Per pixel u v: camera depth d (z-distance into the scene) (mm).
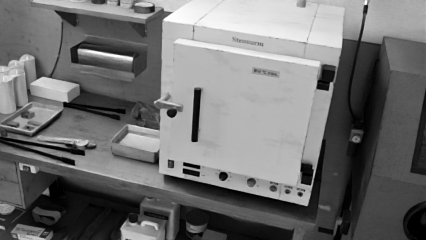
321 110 1527
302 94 1452
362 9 1939
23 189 2046
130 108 2364
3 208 2436
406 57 1679
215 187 1822
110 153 1977
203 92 1541
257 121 1537
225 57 1464
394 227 1609
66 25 2348
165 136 1738
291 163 1576
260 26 1553
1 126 2061
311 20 1681
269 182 1709
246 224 2627
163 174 1872
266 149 1577
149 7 2046
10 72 2243
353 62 1905
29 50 2478
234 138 1590
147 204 2343
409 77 1533
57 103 2349
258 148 1583
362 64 2044
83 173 1858
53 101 2365
